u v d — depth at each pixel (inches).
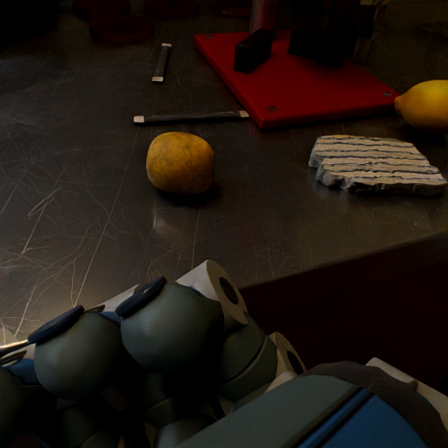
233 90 16.38
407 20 36.07
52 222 10.40
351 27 23.22
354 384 2.79
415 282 13.94
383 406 2.58
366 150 13.03
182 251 9.91
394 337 17.14
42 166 12.18
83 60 18.41
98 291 8.87
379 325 15.53
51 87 16.17
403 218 11.36
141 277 9.23
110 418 5.40
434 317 17.22
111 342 4.20
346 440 2.12
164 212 10.95
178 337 3.72
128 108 15.24
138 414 6.08
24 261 9.38
